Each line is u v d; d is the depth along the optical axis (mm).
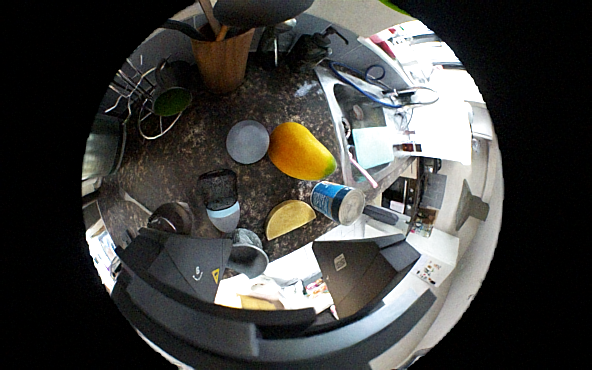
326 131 312
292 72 231
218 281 67
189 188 205
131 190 119
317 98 280
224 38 50
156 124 131
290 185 301
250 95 215
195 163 202
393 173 545
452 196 742
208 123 195
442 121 297
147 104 94
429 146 494
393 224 1234
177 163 182
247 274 230
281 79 230
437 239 879
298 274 1665
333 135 324
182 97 131
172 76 66
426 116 411
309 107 278
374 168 507
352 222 264
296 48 157
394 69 227
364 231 2190
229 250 104
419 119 481
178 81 79
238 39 63
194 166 202
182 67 74
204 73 108
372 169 501
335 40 154
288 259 1509
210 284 54
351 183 388
